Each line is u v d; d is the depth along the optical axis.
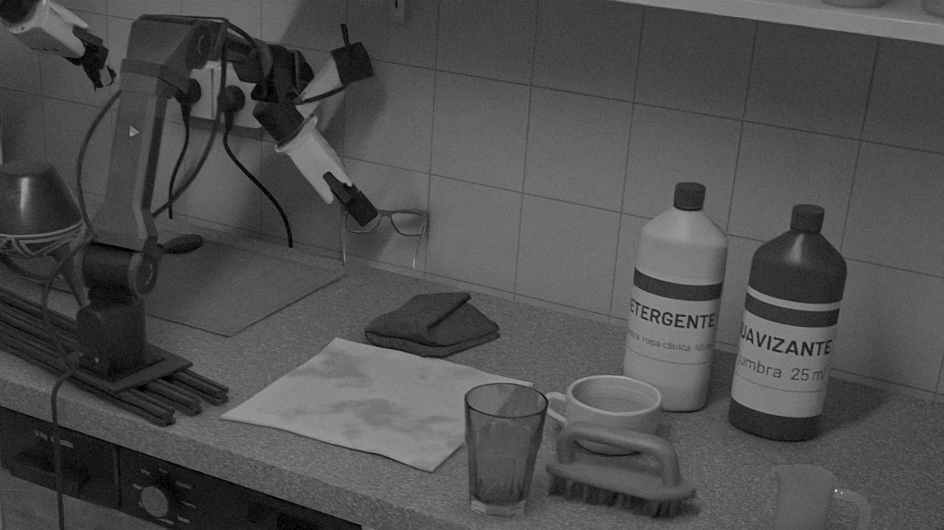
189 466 1.950
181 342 2.185
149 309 2.279
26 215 2.208
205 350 2.162
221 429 1.953
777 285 1.855
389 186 2.427
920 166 1.984
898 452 1.913
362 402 2.014
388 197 2.436
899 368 2.098
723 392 2.057
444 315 2.194
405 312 2.200
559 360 2.142
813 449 1.918
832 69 1.997
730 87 2.077
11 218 2.209
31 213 2.209
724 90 2.083
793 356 1.880
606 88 2.172
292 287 2.357
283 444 1.919
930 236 2.010
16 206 2.207
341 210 2.494
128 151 1.962
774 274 1.853
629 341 2.006
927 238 2.013
